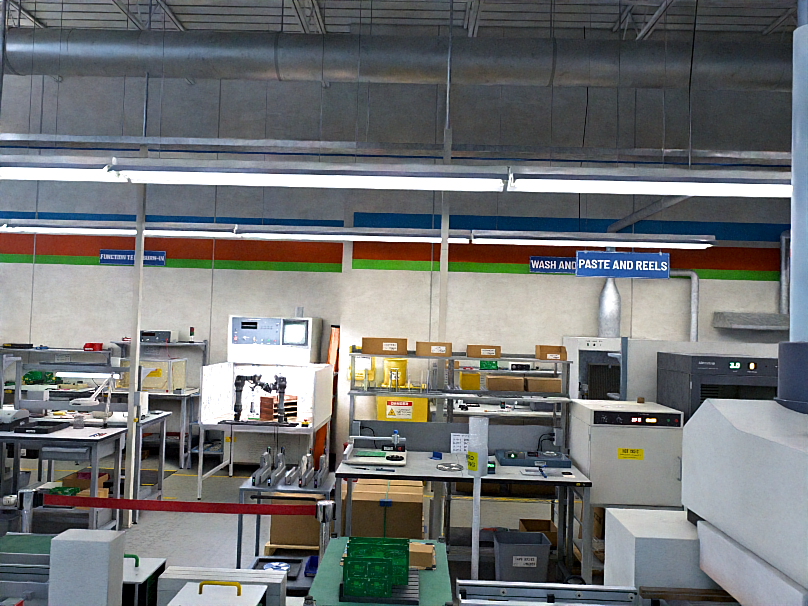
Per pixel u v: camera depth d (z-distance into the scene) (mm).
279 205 8379
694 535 2275
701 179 3703
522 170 3810
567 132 7668
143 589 2049
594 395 7366
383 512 4763
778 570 1803
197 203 8406
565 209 7638
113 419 5634
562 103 7682
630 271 4687
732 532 2067
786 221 7570
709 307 7557
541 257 7612
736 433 2061
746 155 5357
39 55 5473
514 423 7566
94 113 8480
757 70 5321
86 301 8397
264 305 8339
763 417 2147
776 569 1811
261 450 7434
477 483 2253
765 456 1887
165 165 3894
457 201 7672
